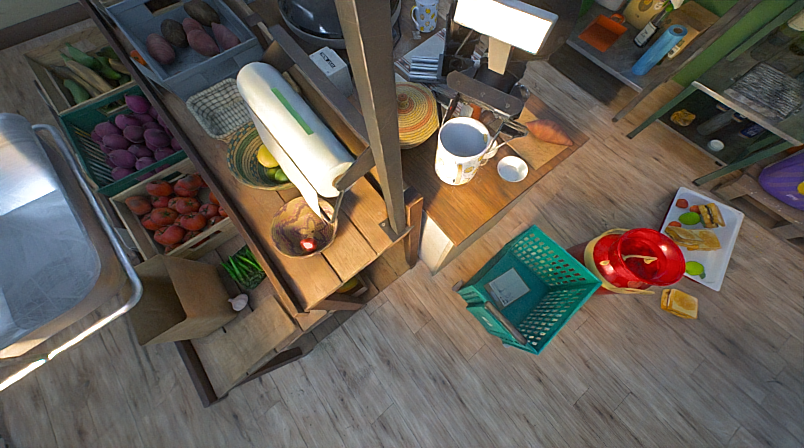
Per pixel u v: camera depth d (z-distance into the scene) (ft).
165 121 2.651
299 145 1.363
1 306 1.176
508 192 2.426
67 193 1.109
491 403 4.195
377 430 4.086
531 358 4.399
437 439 4.050
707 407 4.217
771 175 4.780
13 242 1.273
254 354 2.602
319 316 2.754
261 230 2.378
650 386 4.293
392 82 0.850
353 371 4.337
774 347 4.492
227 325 2.736
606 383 4.297
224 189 2.514
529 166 2.516
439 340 4.480
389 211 1.909
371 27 0.663
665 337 4.521
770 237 5.081
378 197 2.485
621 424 4.130
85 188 1.205
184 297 2.275
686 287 4.785
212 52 2.701
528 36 0.778
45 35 6.745
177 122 2.761
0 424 4.196
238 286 2.879
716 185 5.398
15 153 1.284
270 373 4.341
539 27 0.754
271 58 1.606
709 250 4.936
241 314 2.768
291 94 1.492
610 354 4.429
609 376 4.329
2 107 6.055
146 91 2.768
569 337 4.506
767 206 4.888
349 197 2.486
